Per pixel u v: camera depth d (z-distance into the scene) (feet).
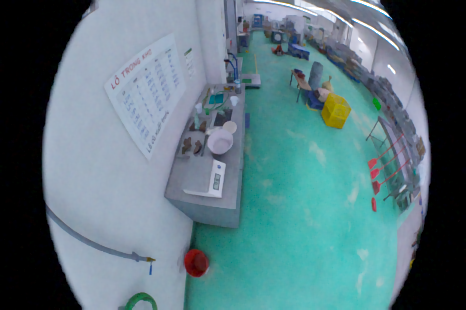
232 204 2.861
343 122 7.346
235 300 3.653
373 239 3.474
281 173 6.336
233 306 3.513
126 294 1.037
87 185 0.794
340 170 6.115
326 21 27.892
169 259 3.003
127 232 1.605
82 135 0.669
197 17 3.434
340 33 28.517
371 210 4.417
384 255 2.394
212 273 4.257
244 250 4.710
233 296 3.748
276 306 3.351
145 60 1.732
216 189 2.870
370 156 6.396
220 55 5.086
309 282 3.633
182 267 3.750
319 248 4.312
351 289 2.625
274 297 3.582
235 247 4.790
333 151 6.832
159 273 2.381
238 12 14.735
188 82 3.977
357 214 4.611
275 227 5.082
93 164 0.937
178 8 2.138
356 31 17.616
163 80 2.534
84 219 0.635
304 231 4.827
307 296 3.308
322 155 6.726
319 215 5.070
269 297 3.611
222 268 4.366
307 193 5.690
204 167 3.003
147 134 2.266
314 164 6.461
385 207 4.049
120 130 1.511
